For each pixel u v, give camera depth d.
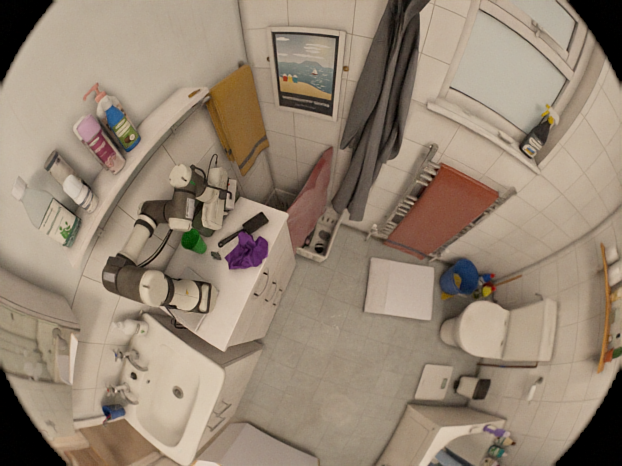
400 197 1.094
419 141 0.816
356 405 1.132
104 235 0.425
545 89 0.322
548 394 0.321
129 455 0.558
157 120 0.427
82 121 0.207
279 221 0.853
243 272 0.759
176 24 0.342
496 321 0.940
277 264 1.016
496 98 0.528
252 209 0.878
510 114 0.537
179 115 0.443
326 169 1.129
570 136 0.306
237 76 0.650
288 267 1.307
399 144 0.768
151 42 0.313
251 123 0.879
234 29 0.563
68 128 0.213
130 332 0.508
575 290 0.491
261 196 1.500
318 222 1.749
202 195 0.536
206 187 0.535
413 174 0.997
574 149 0.322
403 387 1.173
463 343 0.916
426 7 0.330
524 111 0.476
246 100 0.766
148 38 0.294
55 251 0.249
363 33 0.508
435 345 1.303
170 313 0.642
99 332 0.410
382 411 1.094
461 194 0.811
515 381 0.684
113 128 0.304
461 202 0.851
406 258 1.630
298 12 0.495
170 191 0.671
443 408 0.991
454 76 0.568
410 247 1.415
